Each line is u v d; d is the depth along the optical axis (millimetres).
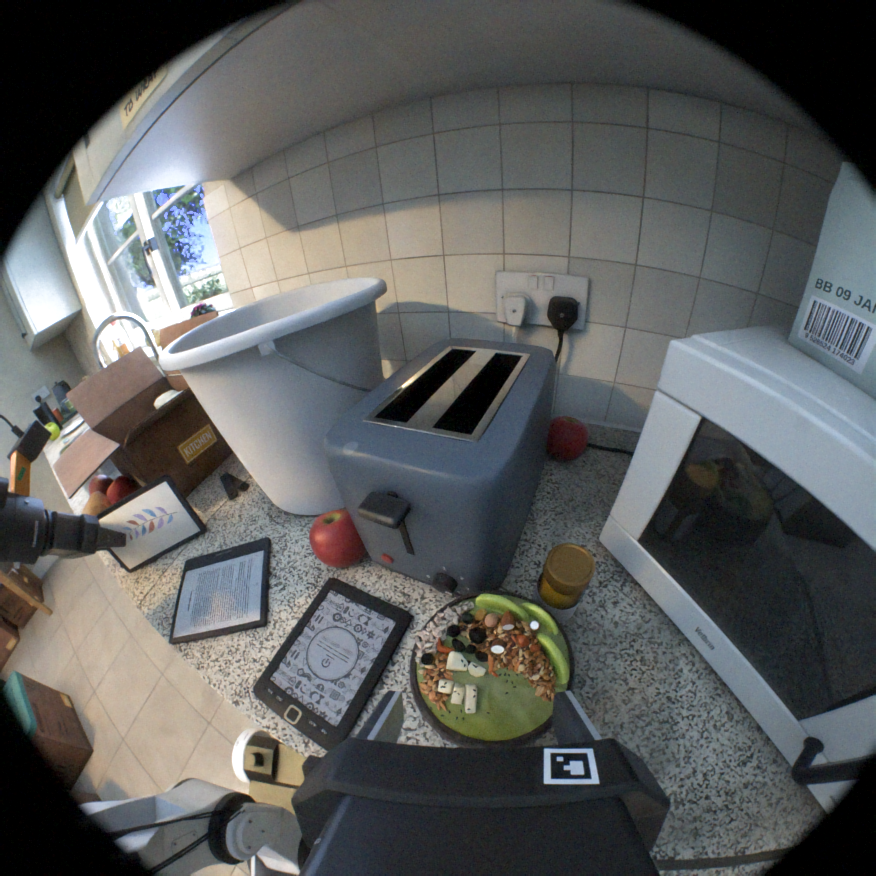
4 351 770
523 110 252
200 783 304
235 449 334
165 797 226
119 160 145
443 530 235
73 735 515
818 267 144
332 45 119
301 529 411
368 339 334
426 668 212
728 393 158
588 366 489
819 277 146
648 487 254
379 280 330
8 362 822
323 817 57
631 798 53
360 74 180
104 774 498
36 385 1082
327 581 340
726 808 127
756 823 104
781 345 197
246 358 240
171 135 162
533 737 172
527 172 315
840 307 135
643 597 304
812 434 113
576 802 54
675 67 122
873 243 82
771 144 155
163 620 295
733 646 194
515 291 438
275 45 97
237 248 511
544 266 404
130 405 523
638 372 462
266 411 284
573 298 412
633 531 289
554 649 197
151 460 397
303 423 312
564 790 58
